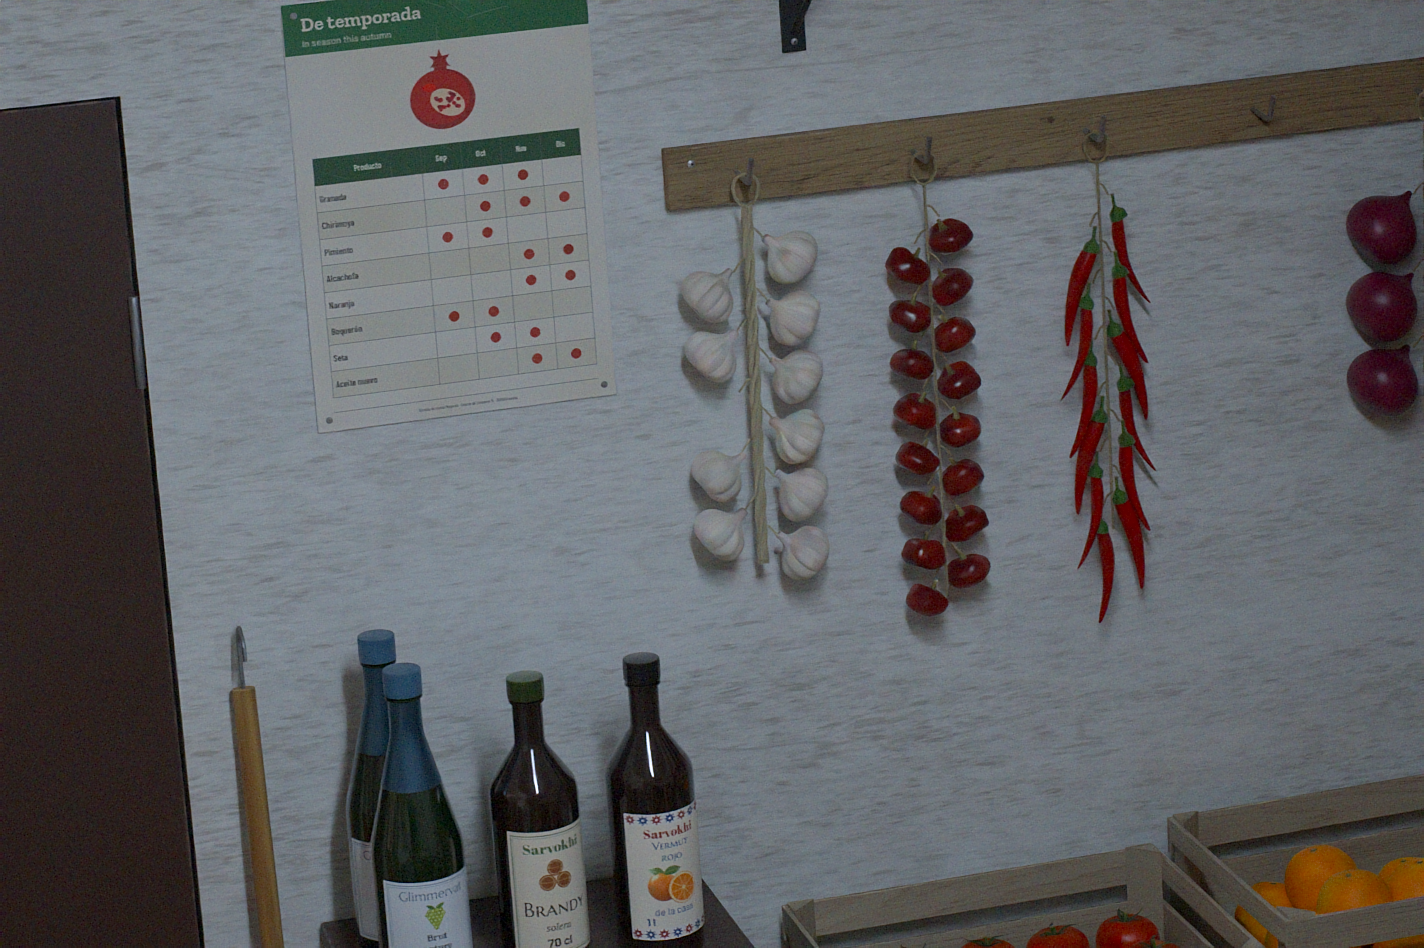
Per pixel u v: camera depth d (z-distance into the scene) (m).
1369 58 3.728
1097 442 3.667
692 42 3.573
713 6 3.572
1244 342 3.747
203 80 3.477
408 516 3.586
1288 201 3.733
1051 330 3.699
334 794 3.615
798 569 3.607
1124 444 3.674
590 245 3.579
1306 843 3.853
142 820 3.588
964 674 3.738
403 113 3.519
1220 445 3.759
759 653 3.686
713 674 3.679
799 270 3.553
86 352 3.504
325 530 3.571
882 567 3.700
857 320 3.653
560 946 3.433
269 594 3.569
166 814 3.592
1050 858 3.791
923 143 3.618
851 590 3.697
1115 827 3.801
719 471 3.570
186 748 3.575
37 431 3.506
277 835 3.609
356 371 3.549
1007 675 3.748
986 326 3.684
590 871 3.685
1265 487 3.777
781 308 3.571
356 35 3.498
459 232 3.549
